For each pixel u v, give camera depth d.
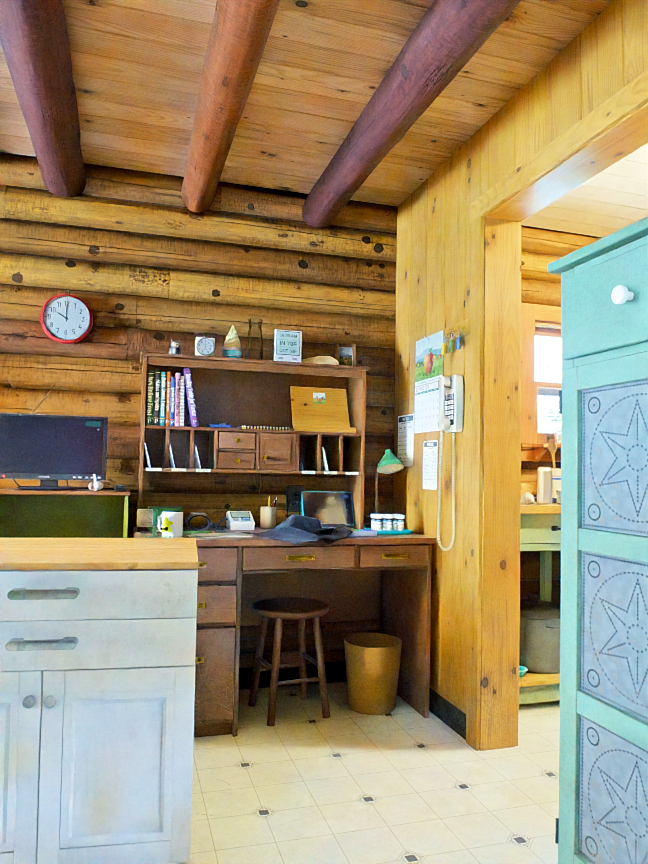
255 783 2.167
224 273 3.214
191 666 1.748
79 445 2.758
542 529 2.932
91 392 2.998
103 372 2.995
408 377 3.230
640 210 3.407
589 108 1.983
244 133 2.716
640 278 1.187
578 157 2.062
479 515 2.504
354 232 3.397
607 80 1.907
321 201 3.066
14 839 1.640
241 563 2.586
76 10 1.980
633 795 1.168
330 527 3.058
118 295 3.051
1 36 1.916
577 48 2.045
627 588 1.206
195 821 1.921
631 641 1.191
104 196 3.068
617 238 1.239
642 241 1.211
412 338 3.200
